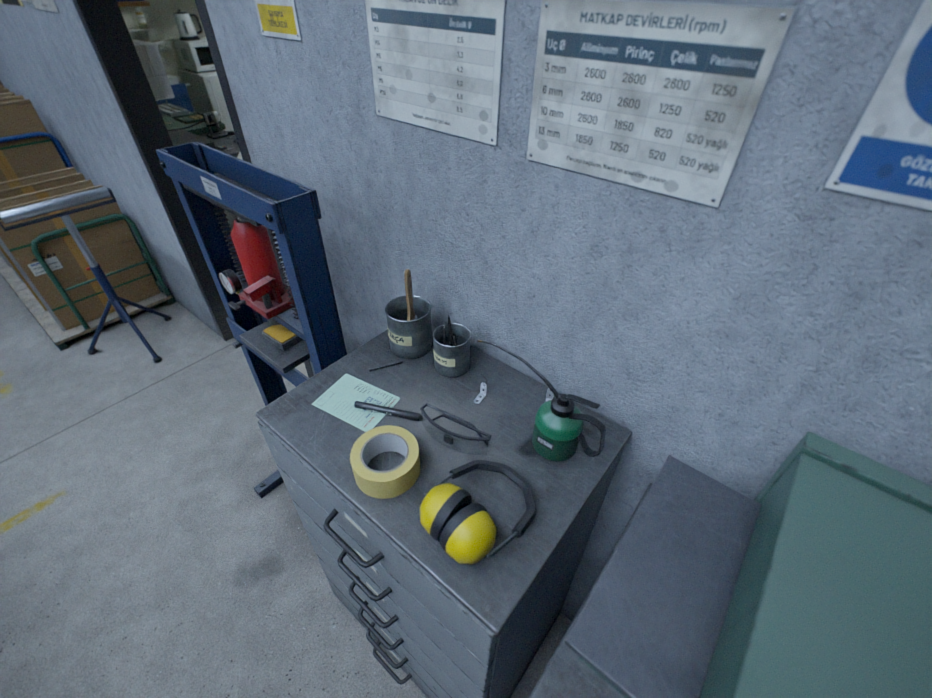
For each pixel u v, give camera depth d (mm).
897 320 515
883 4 407
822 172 493
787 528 478
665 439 823
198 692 1293
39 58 2152
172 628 1418
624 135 605
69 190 2429
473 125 752
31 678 1313
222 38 1098
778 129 499
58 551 1601
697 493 647
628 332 759
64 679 1312
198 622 1432
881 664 384
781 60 469
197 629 1417
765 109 498
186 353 2441
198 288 2351
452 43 702
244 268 1084
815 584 434
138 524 1683
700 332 676
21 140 2545
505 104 698
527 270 836
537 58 629
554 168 698
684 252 633
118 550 1607
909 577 441
